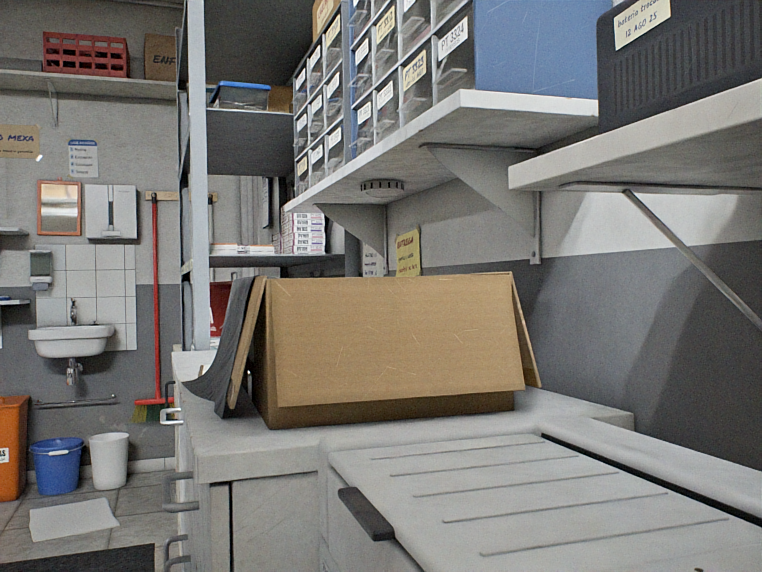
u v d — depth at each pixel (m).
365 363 0.662
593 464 0.452
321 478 0.523
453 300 0.707
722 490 0.367
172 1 3.848
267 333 0.661
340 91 1.299
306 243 1.871
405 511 0.366
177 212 3.882
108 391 3.756
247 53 2.150
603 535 0.322
